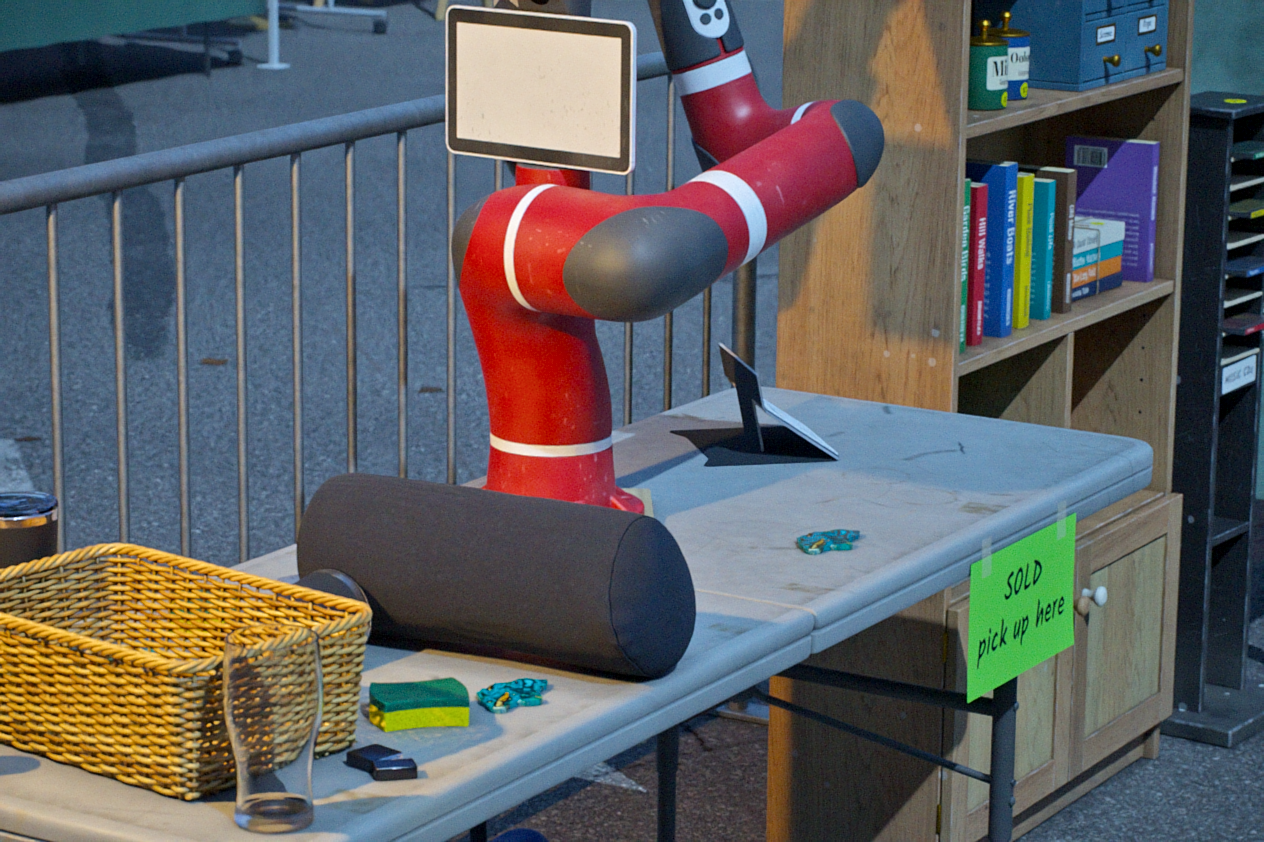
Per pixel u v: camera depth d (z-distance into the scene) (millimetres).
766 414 4483
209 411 7784
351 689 3127
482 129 3853
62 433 4108
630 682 3356
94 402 7859
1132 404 5389
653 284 3631
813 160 3833
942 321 4674
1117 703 5289
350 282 4585
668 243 3638
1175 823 5198
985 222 4796
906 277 4690
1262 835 5151
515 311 3775
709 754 5488
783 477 4158
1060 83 4979
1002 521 3979
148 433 7571
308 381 8097
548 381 3830
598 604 3295
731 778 5376
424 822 3022
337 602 3156
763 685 5844
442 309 8945
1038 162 5395
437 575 3377
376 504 3428
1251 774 5422
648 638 3313
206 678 2974
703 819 5192
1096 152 5290
